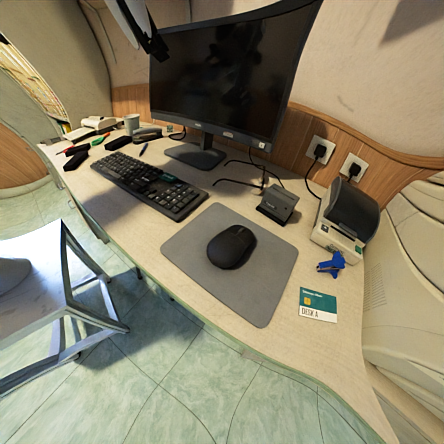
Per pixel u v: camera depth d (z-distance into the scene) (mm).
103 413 466
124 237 290
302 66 337
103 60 673
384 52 263
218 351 726
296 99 427
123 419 461
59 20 562
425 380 188
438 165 298
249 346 193
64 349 501
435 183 269
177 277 253
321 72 321
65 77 602
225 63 313
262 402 539
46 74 568
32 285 304
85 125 711
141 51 546
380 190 409
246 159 598
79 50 605
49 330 600
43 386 499
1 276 284
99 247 1044
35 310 271
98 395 489
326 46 287
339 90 325
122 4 175
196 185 435
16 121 891
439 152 294
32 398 486
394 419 264
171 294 236
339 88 321
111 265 970
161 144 614
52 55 566
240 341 197
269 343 197
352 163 419
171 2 396
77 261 931
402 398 235
